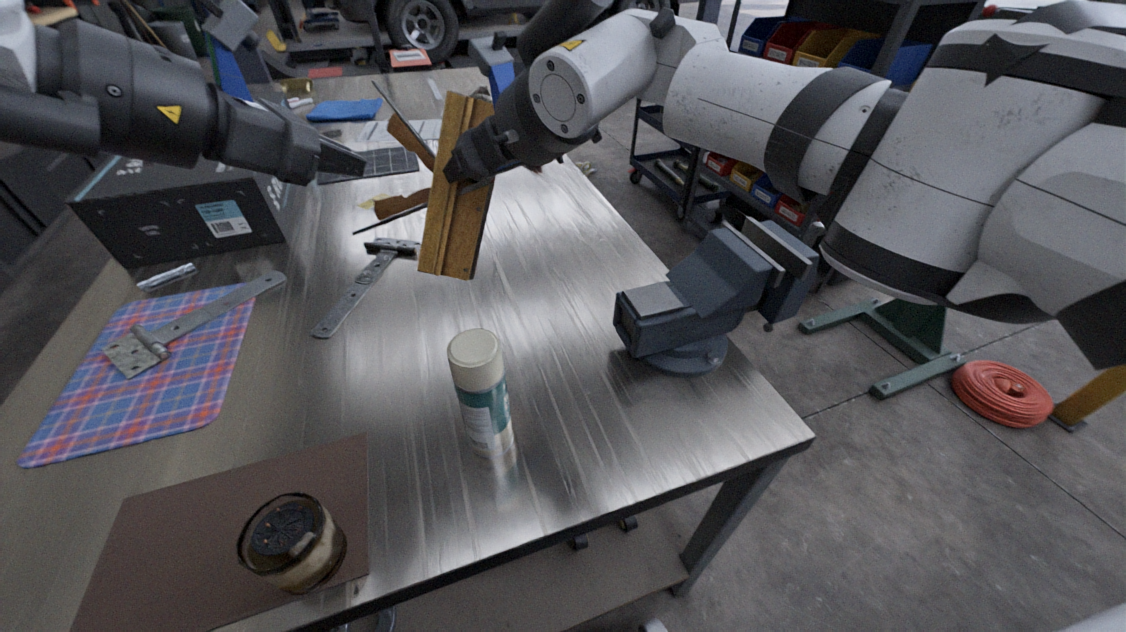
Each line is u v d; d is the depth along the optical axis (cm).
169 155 33.2
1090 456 154.0
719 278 67.9
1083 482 146.8
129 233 88.9
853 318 206.1
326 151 41.8
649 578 106.1
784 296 71.2
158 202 87.2
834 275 221.0
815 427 162.3
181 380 70.3
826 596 121.3
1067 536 133.7
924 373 177.2
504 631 98.0
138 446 61.7
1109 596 121.7
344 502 55.6
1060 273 17.6
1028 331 201.8
